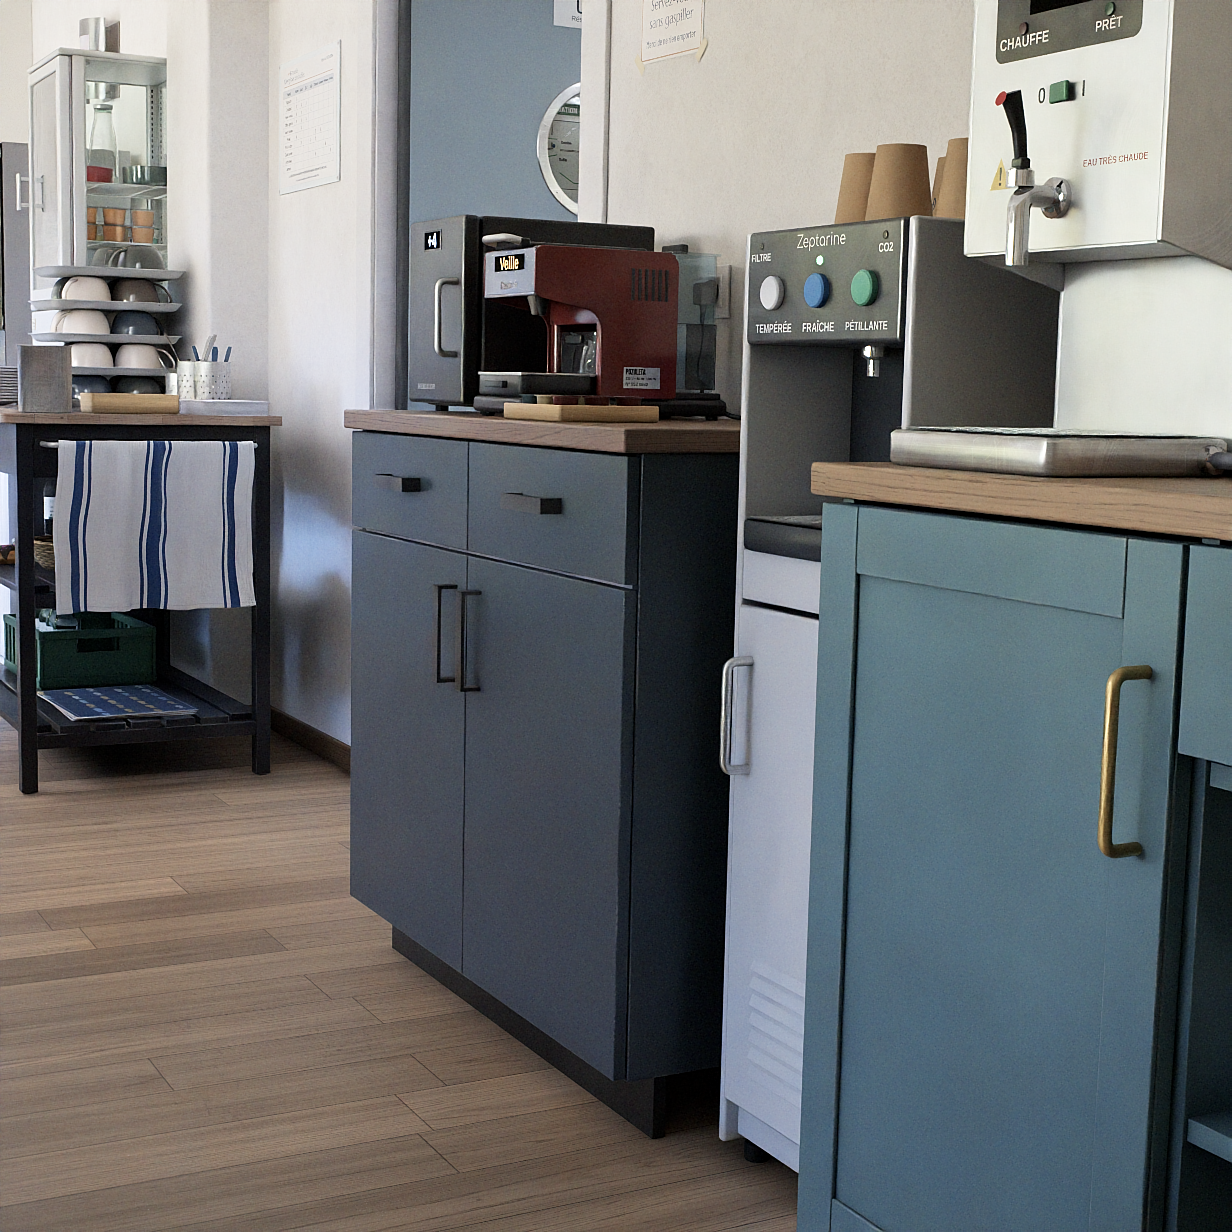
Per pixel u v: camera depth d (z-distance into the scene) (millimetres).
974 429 1753
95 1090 2521
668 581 2289
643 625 2280
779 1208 2208
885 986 1791
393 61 4290
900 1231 1785
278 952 3144
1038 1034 1600
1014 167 1705
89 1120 2419
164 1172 2267
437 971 3012
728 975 2309
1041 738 1582
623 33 3260
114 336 4964
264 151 4977
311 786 4422
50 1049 2669
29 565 4209
